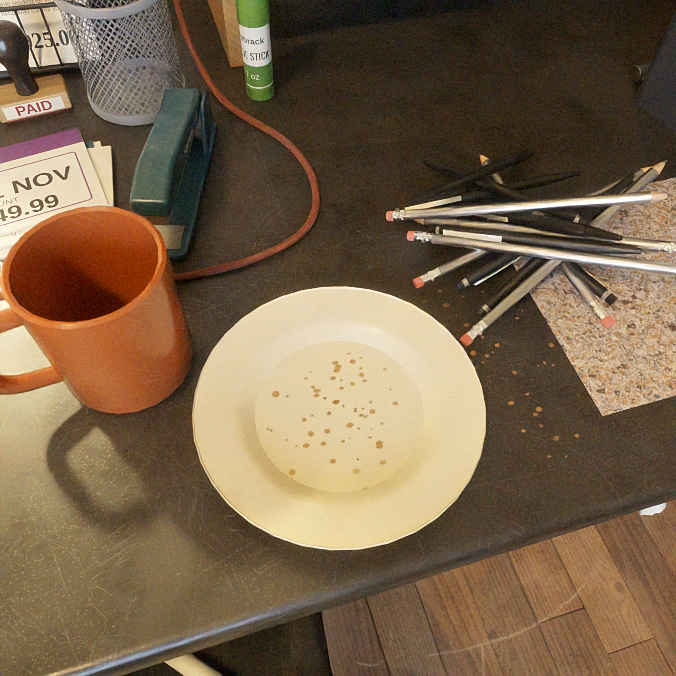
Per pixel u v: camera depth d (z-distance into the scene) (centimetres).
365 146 52.3
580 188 49.9
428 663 97.7
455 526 34.9
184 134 44.6
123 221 34.9
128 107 54.0
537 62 59.2
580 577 105.2
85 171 48.7
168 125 44.9
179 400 38.9
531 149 48.8
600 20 63.3
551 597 103.4
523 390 39.7
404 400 38.6
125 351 32.9
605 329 42.3
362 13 63.3
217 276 44.4
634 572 105.8
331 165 50.9
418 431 37.4
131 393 36.1
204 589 32.8
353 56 59.3
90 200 47.0
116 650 31.2
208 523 34.7
